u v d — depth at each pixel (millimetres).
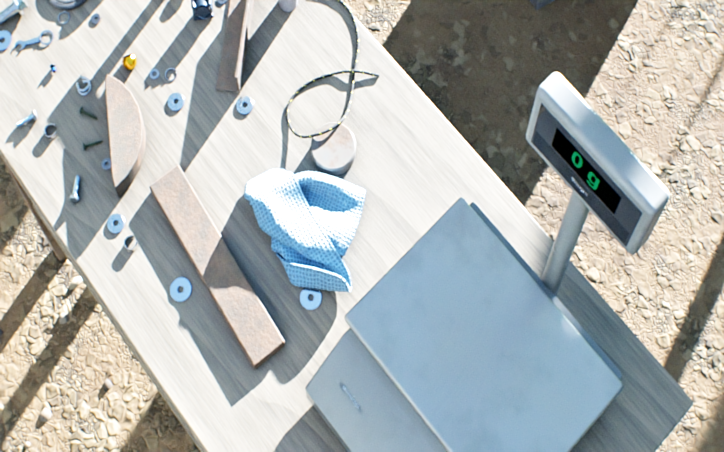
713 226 2315
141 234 1535
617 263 2282
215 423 1430
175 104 1612
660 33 2503
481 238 1417
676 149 2386
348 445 1378
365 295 1387
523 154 2381
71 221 1543
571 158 1154
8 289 2261
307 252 1490
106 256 1522
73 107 1614
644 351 1467
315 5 1683
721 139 2396
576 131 1119
